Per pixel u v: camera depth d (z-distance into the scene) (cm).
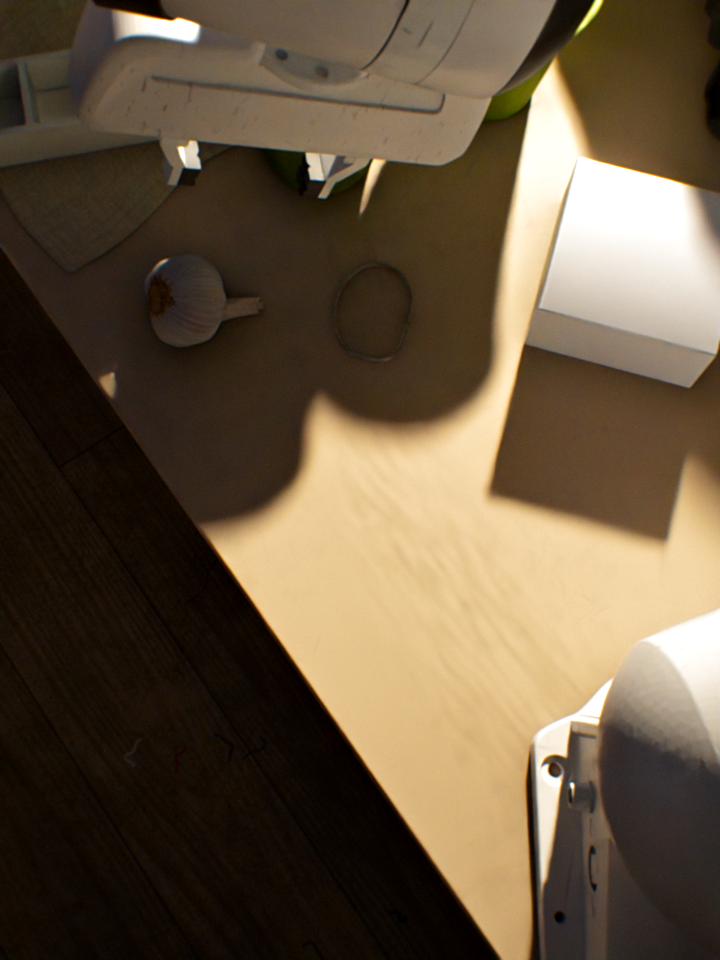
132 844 147.1
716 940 34.0
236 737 150.9
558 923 66.0
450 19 37.1
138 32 50.6
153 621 154.9
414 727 69.8
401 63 39.0
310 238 78.6
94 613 155.1
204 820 148.0
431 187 79.7
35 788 148.8
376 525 73.2
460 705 70.2
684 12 83.8
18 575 156.3
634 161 80.5
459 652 71.1
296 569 72.3
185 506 73.4
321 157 64.5
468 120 59.9
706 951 58.1
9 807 148.2
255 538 72.8
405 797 68.7
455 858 67.8
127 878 146.0
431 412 75.3
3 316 166.5
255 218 78.9
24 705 151.7
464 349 76.5
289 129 58.4
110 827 147.7
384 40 37.9
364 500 73.6
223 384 75.6
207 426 74.8
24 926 144.4
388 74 40.1
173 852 146.9
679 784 33.0
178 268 72.4
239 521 73.1
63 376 164.2
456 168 80.2
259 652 153.9
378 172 80.0
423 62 38.8
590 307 71.4
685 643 35.3
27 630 154.3
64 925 144.4
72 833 147.4
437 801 68.7
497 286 77.8
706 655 34.3
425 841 68.0
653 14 83.8
